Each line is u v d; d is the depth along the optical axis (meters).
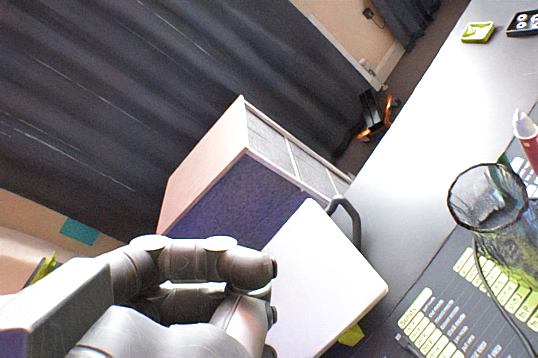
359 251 0.500
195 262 0.146
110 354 0.062
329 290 0.448
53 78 1.095
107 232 1.373
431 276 0.384
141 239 0.154
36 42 1.012
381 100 1.818
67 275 0.069
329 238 0.500
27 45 1.015
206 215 0.793
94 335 0.065
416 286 0.392
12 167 1.127
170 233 0.815
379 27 1.747
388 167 0.571
